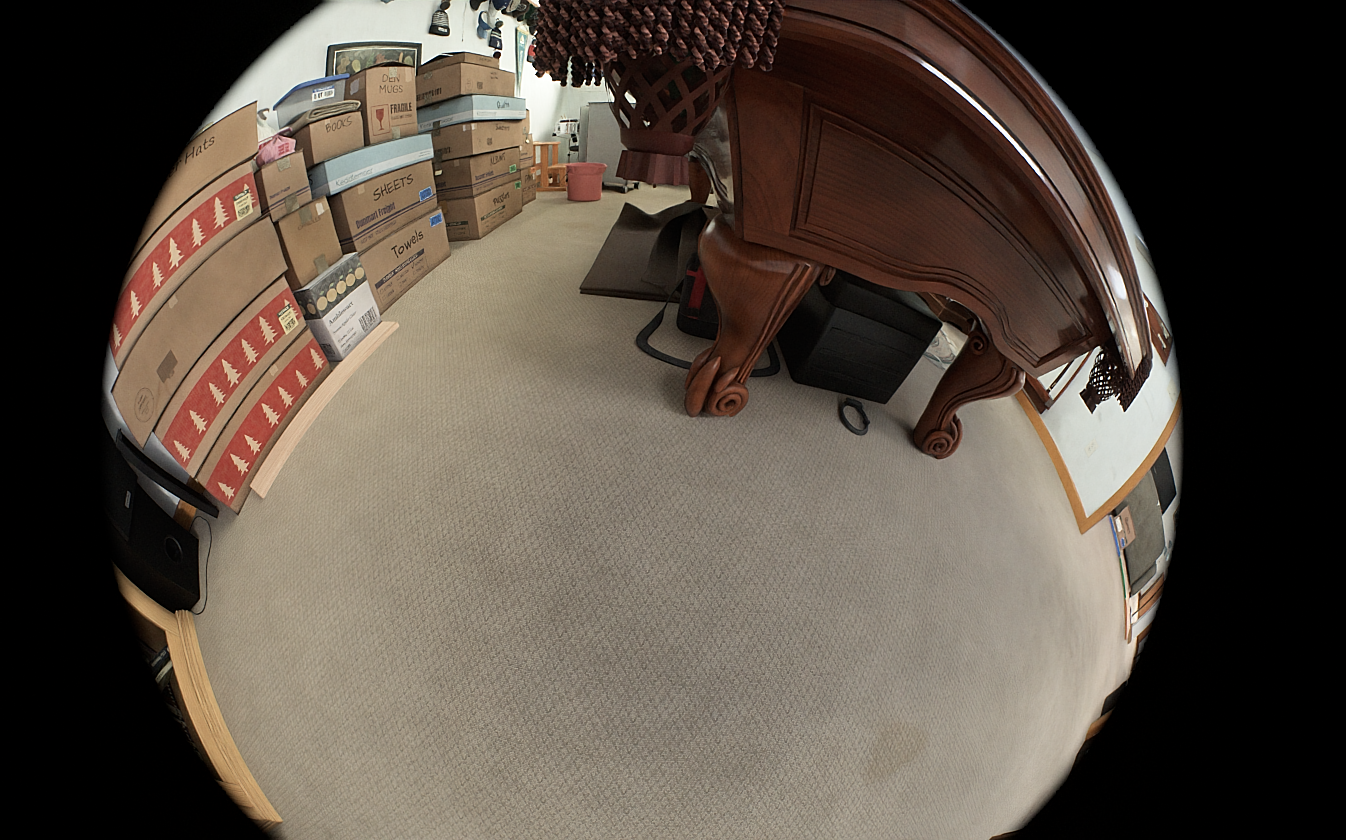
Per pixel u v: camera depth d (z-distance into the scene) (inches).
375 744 10.40
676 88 22.03
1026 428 42.90
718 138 14.34
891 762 11.67
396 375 30.23
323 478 21.46
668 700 16.05
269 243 14.04
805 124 8.52
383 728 11.40
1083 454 27.08
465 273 46.30
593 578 20.57
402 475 23.17
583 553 21.57
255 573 14.08
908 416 35.34
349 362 30.07
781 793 11.67
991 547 23.50
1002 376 18.47
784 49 5.31
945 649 17.06
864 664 17.24
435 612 17.39
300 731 8.10
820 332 29.75
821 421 32.13
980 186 6.69
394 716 12.23
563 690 15.85
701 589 20.76
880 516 25.41
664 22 3.15
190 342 7.84
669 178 9.04
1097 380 8.57
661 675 17.04
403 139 26.76
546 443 26.83
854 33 2.23
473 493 23.22
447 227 54.35
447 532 21.00
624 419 29.28
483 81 33.01
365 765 8.99
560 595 19.59
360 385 28.87
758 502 25.38
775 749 13.86
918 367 44.84
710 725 15.08
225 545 13.84
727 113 9.08
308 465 21.86
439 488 23.03
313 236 20.58
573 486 24.67
